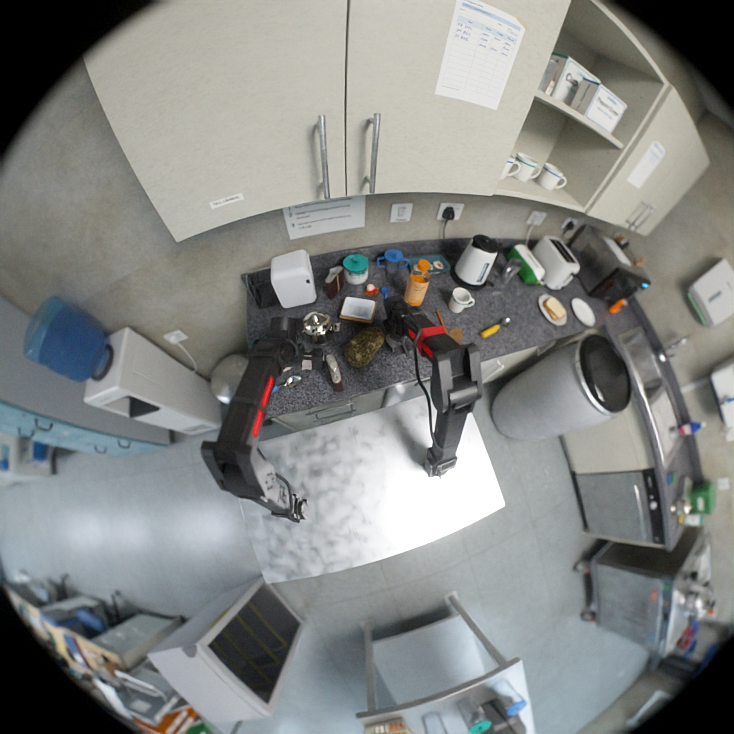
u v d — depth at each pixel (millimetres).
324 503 634
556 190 603
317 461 679
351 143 324
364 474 677
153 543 1093
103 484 1157
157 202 267
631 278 909
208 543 1200
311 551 574
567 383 959
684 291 747
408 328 538
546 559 1319
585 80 207
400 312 563
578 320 1040
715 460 582
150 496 1238
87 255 398
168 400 975
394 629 1096
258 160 297
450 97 255
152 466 1331
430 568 1301
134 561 974
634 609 603
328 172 371
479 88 234
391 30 128
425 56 176
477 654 841
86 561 775
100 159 204
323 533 600
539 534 1404
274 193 374
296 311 898
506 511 1474
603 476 1212
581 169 512
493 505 662
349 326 890
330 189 409
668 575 489
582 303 1082
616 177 417
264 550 557
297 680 812
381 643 884
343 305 866
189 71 100
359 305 897
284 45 123
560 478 1581
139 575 934
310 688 787
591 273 1069
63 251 311
